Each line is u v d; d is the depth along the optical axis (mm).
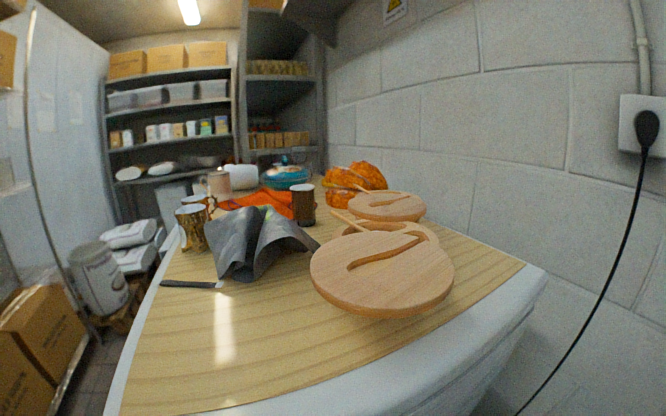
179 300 230
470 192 512
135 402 98
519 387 378
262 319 218
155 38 1804
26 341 292
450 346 179
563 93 273
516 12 293
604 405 181
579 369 255
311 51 1325
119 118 1709
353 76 912
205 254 348
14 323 283
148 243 1628
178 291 247
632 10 107
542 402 312
